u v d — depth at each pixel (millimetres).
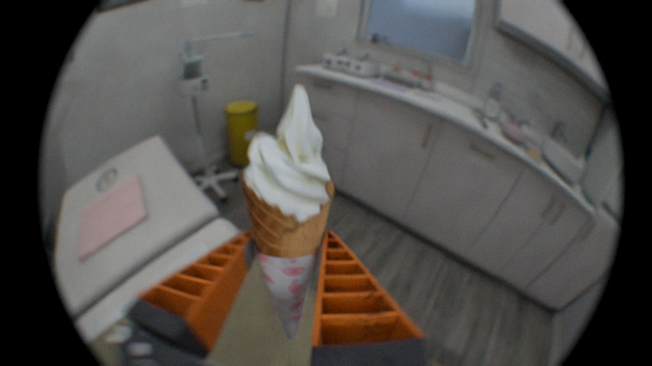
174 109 1276
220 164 1825
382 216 1551
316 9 1437
